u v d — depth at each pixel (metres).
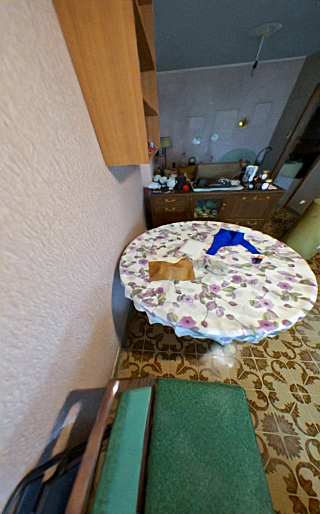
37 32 0.442
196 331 0.655
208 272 0.918
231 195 1.661
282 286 0.810
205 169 1.839
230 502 0.475
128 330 1.310
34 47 0.433
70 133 0.587
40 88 0.453
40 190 0.456
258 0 1.384
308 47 2.301
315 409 0.889
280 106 3.092
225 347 1.168
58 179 0.527
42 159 0.462
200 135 3.557
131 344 1.221
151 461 0.547
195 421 0.613
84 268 0.687
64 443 0.567
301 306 0.707
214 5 1.406
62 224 0.548
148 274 0.934
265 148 3.493
